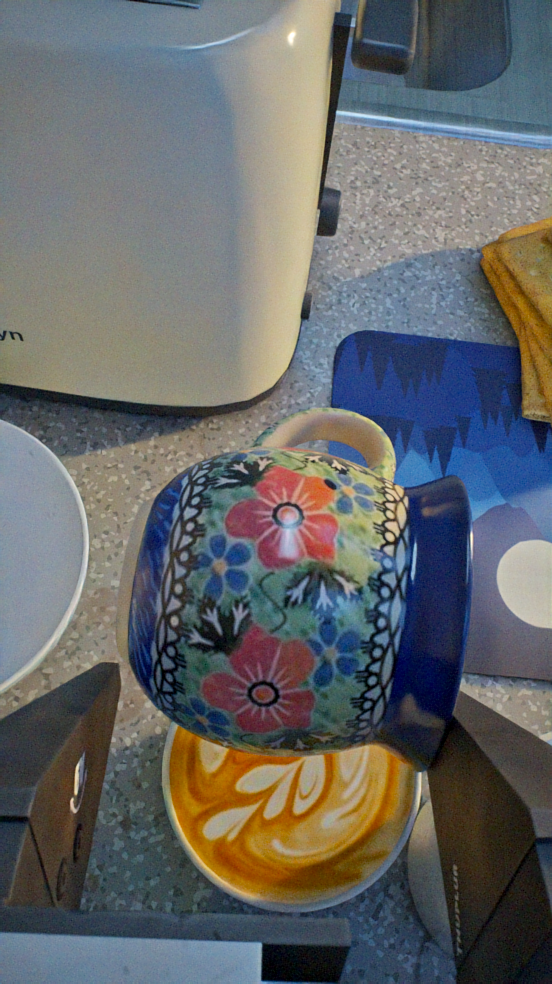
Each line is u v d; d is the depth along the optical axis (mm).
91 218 272
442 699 193
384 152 479
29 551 339
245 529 196
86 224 275
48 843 150
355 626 192
